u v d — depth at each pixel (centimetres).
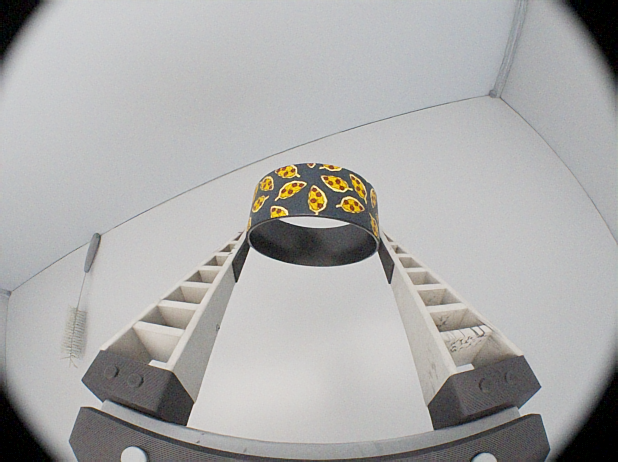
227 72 34.9
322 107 46.9
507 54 42.1
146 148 40.3
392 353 31.6
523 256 33.6
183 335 6.2
